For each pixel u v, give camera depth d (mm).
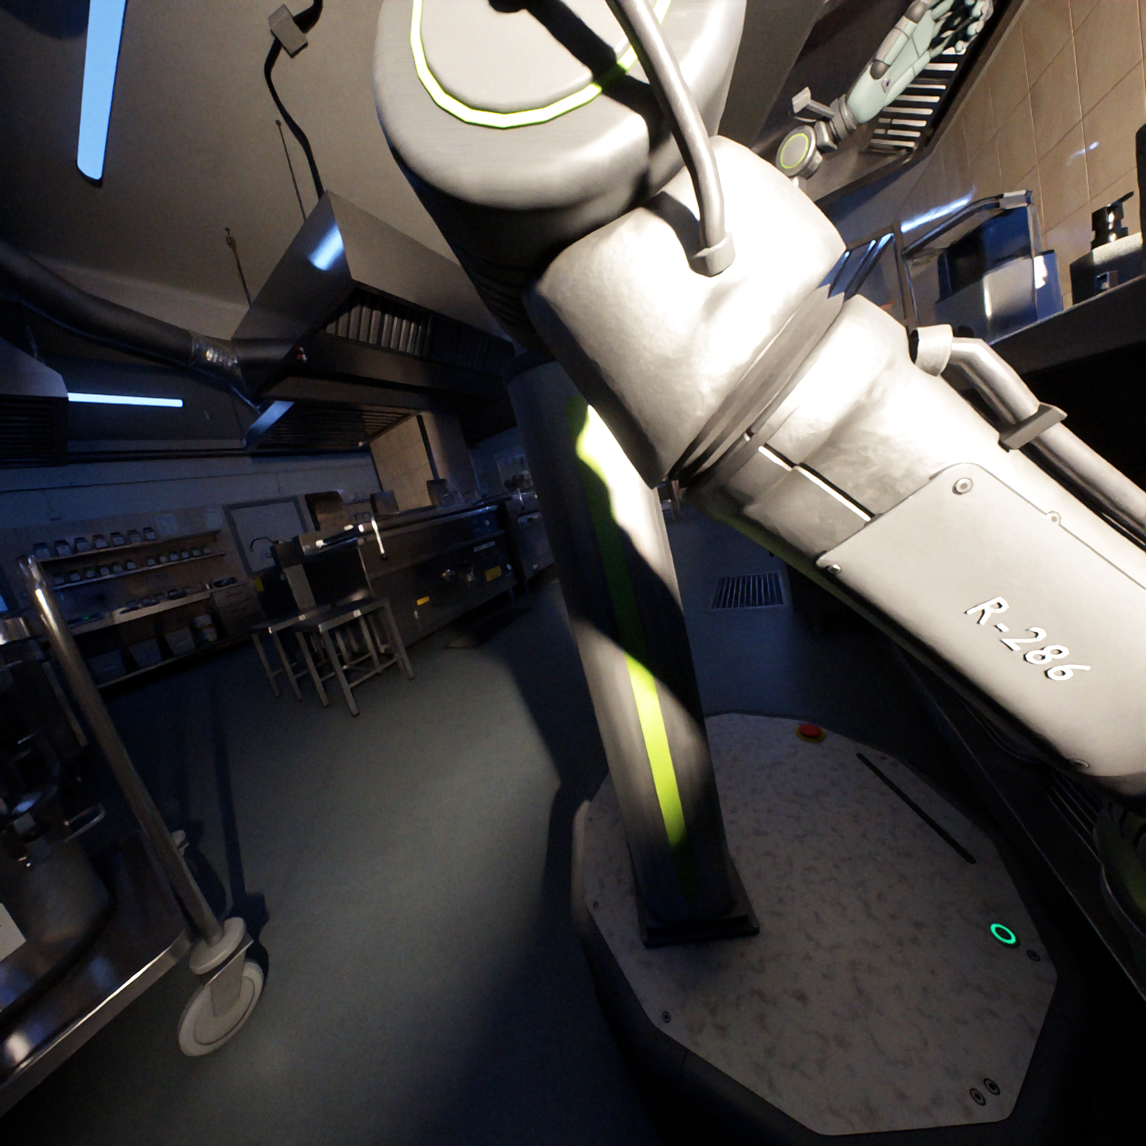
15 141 1398
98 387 3161
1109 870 127
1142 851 100
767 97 286
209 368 2532
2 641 447
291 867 920
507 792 1019
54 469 3756
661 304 90
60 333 2106
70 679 502
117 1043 595
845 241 3198
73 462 3886
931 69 1361
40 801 572
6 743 1327
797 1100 261
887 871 394
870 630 1304
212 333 2590
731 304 83
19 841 522
